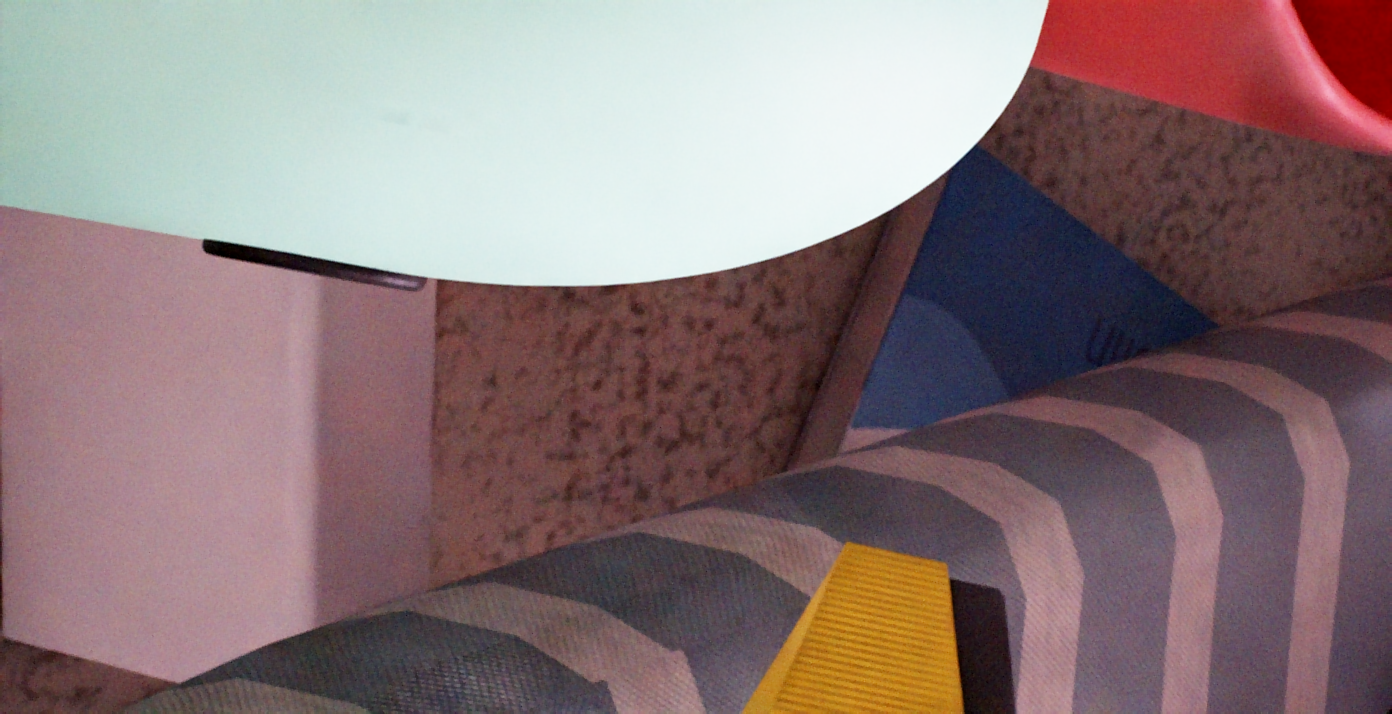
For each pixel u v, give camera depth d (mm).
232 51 133
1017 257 447
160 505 301
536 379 377
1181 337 491
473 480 372
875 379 424
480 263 150
